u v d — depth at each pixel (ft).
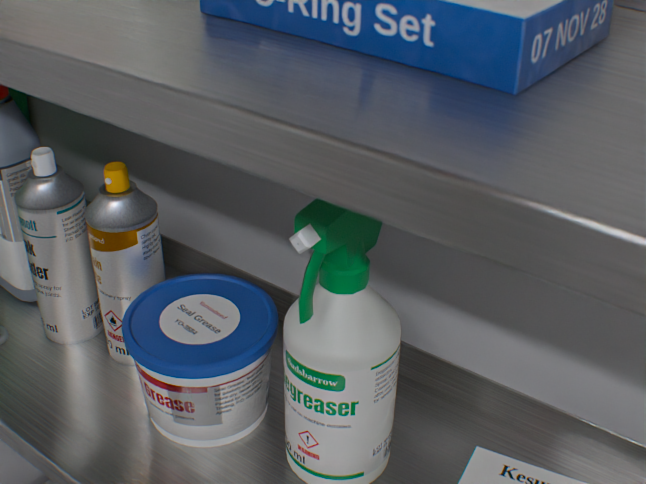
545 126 1.027
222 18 1.425
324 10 1.271
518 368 2.158
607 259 0.826
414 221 0.964
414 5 1.159
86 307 2.504
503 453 2.158
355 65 1.213
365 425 1.918
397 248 2.237
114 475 2.074
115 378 2.408
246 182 2.496
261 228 2.547
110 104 1.227
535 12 1.087
